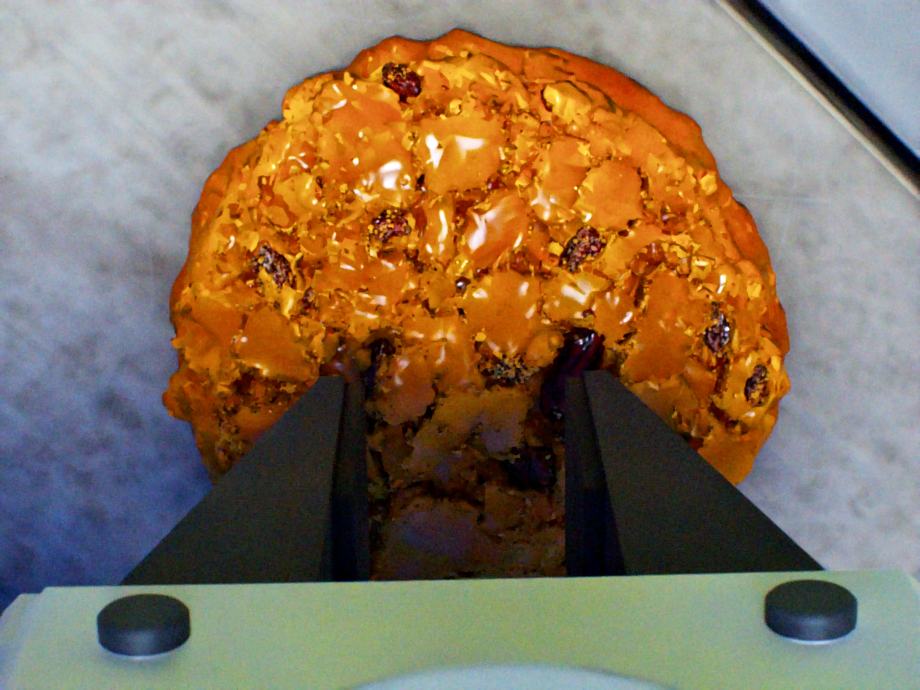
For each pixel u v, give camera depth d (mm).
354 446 214
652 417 217
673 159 268
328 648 139
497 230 265
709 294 270
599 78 273
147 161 284
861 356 292
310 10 277
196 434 285
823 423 296
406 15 277
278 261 268
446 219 265
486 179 264
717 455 277
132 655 138
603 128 266
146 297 290
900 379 293
